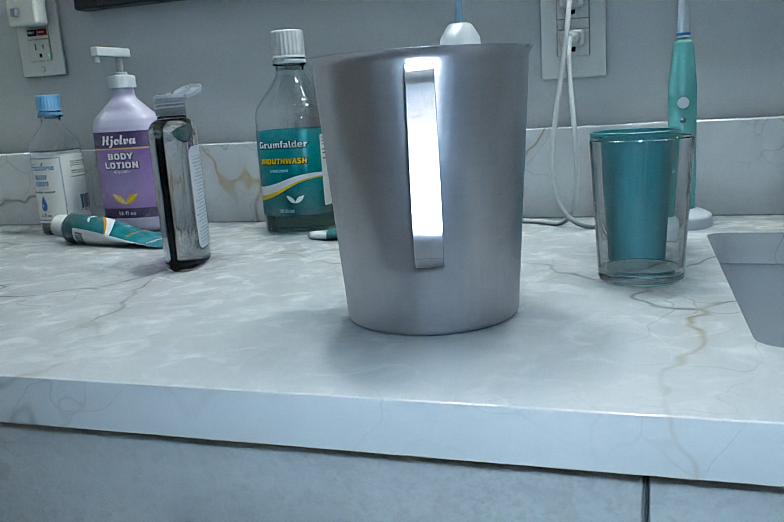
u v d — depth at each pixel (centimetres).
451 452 37.0
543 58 84.9
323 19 91.9
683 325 45.8
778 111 79.7
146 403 41.9
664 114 83.0
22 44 104.5
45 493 50.9
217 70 97.4
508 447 36.1
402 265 45.7
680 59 73.5
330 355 44.4
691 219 74.2
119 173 93.7
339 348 45.6
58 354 47.9
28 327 54.6
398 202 44.6
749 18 78.6
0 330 54.3
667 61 81.7
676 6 80.3
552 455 35.5
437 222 40.0
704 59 80.6
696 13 79.9
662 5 80.7
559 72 77.1
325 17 91.7
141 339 50.0
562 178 85.5
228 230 92.7
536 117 87.0
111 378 42.9
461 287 46.0
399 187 44.4
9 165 107.6
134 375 43.1
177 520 48.1
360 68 43.3
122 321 54.6
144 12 98.6
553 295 54.3
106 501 49.5
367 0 89.8
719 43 79.9
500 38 86.3
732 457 33.1
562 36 81.9
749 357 39.9
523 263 64.9
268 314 54.0
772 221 76.6
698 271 58.5
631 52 82.6
